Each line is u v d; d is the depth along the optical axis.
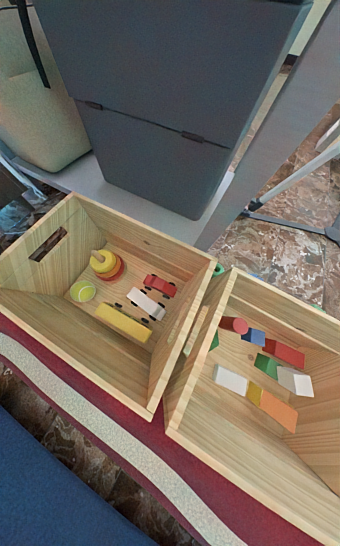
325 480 0.194
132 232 0.268
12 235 0.438
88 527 0.167
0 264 0.196
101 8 0.128
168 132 0.197
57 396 0.255
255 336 0.307
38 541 0.138
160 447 0.201
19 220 0.462
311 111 0.080
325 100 0.074
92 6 0.129
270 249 0.456
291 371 0.259
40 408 0.279
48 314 0.220
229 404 0.289
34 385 0.266
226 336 0.340
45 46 0.231
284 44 0.102
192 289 0.234
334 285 0.415
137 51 0.143
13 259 0.209
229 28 0.107
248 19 0.100
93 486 0.240
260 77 0.121
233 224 0.491
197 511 0.195
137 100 0.182
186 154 0.211
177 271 0.340
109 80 0.178
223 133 0.168
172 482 0.212
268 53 0.108
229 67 0.124
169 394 0.172
